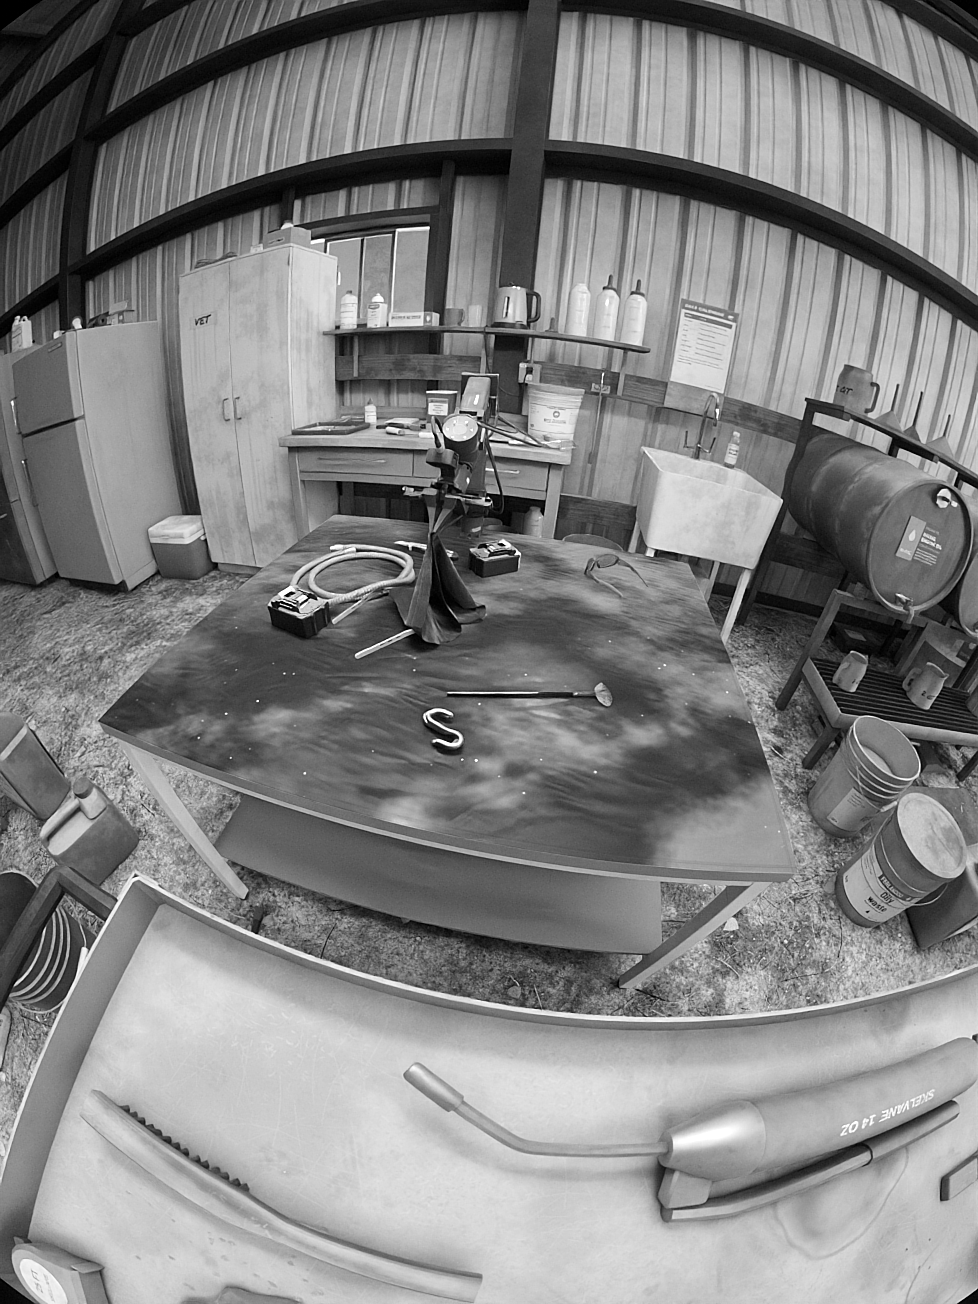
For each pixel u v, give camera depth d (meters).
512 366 1.949
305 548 1.105
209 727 0.590
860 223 1.026
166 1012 0.202
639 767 0.606
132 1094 0.139
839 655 2.246
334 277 1.700
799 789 1.436
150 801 1.172
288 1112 0.169
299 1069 0.198
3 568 2.110
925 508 1.117
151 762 0.655
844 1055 0.190
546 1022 0.239
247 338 1.576
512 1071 0.216
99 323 1.338
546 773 0.589
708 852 0.494
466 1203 0.133
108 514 1.884
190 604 2.136
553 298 1.873
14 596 2.101
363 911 1.029
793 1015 0.210
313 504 2.221
